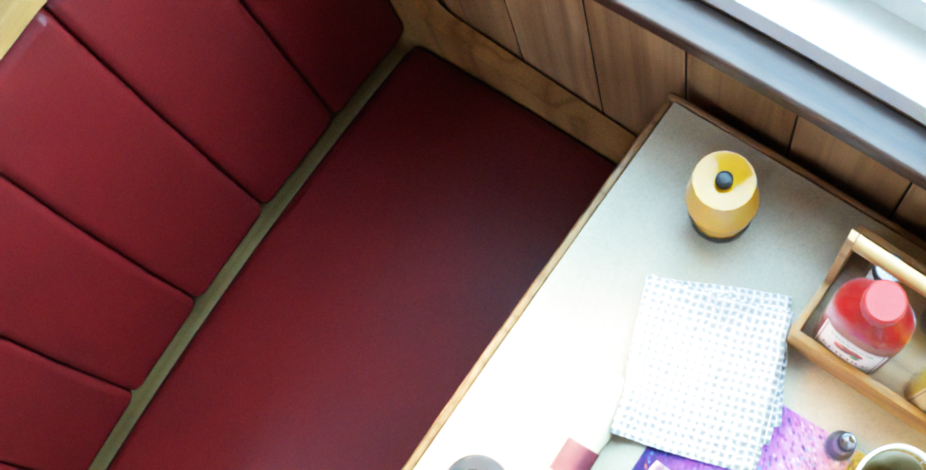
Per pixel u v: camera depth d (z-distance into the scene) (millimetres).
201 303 1406
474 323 1293
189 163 1131
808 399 954
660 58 1077
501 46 1364
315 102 1318
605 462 934
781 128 1047
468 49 1346
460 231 1336
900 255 950
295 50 1220
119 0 916
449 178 1365
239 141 1203
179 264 1200
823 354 916
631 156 1053
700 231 1020
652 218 1026
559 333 982
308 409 1245
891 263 800
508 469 932
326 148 1499
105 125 973
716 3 892
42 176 916
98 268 1053
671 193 1036
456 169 1370
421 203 1352
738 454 929
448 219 1343
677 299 982
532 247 1332
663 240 1017
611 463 934
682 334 971
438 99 1415
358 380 1260
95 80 933
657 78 1132
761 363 958
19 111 853
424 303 1300
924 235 1057
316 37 1244
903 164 840
